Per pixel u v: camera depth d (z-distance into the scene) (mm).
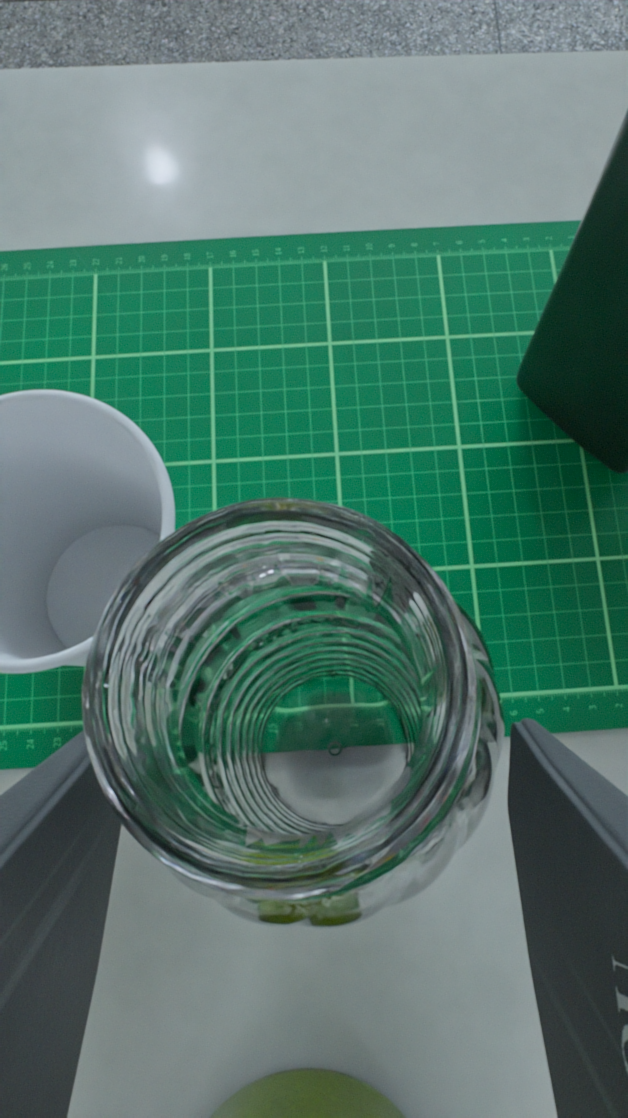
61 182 350
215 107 360
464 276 336
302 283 334
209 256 338
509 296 333
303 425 318
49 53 1267
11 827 66
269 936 271
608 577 302
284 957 269
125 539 297
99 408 218
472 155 354
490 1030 264
